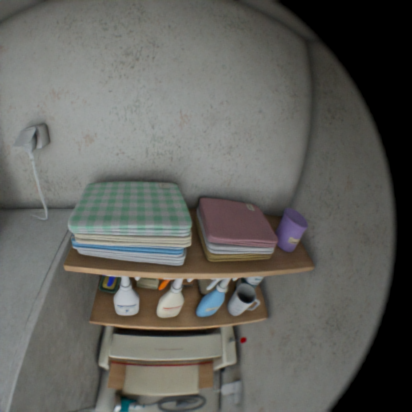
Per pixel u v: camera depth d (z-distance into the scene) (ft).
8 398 0.518
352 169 0.388
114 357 2.479
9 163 1.619
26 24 0.628
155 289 2.141
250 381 1.406
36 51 0.867
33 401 0.698
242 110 1.017
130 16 0.645
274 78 0.695
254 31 0.432
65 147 1.479
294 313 1.122
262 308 1.678
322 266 0.843
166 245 1.099
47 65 0.975
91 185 1.486
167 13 0.577
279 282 1.540
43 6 0.499
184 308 1.903
